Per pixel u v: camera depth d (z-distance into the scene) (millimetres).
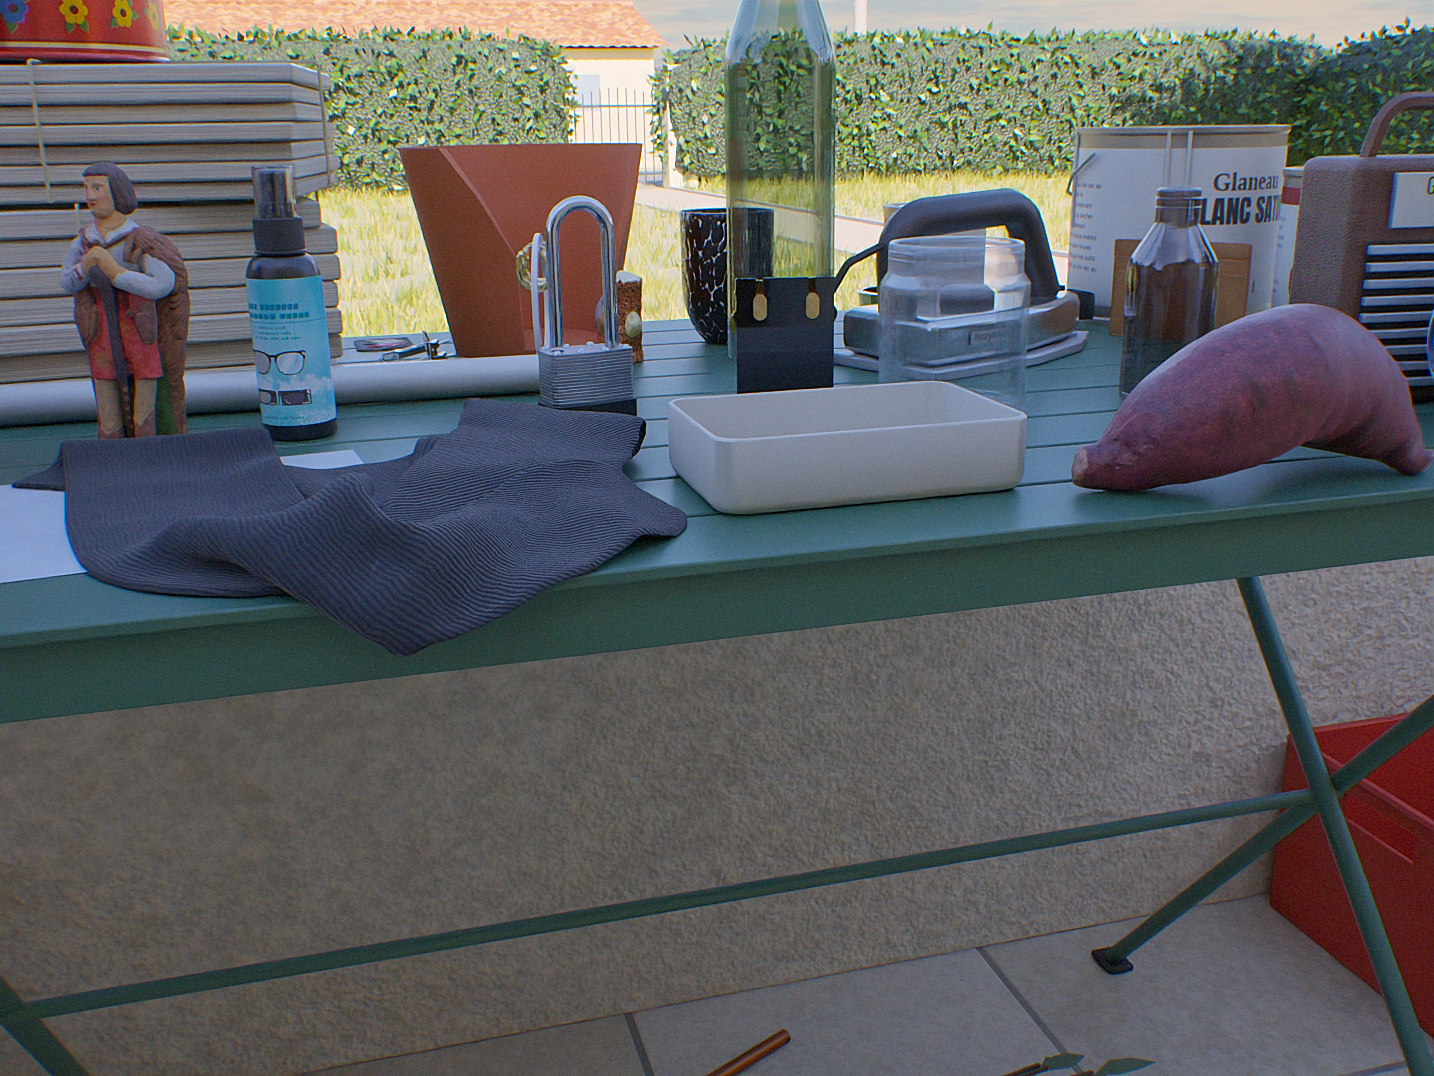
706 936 1428
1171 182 1069
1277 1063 1339
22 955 1232
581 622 538
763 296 740
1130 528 589
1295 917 1562
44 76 808
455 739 1289
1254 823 1593
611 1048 1376
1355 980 1465
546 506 588
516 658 535
